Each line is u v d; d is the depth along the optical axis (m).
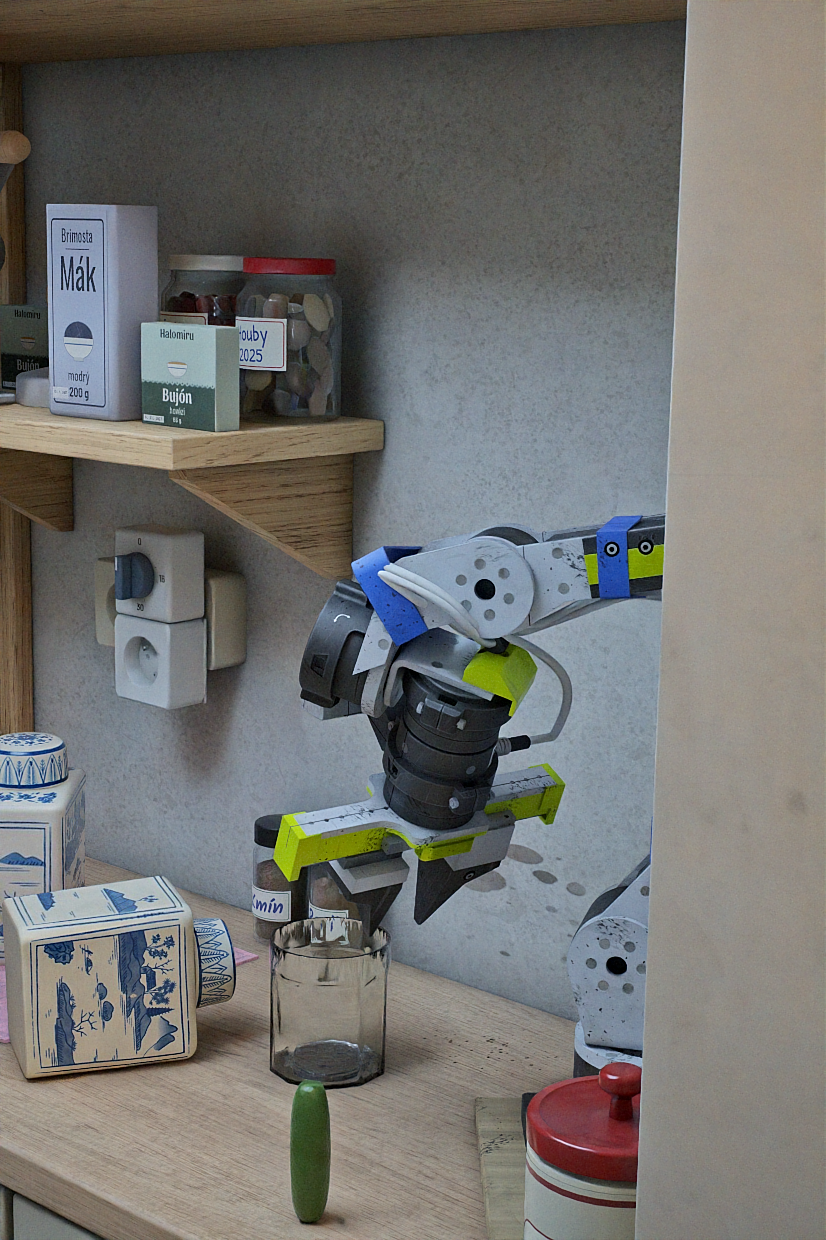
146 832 1.705
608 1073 0.956
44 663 1.769
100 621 1.654
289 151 1.488
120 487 1.669
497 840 1.200
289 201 1.495
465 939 1.473
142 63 1.583
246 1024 1.392
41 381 1.503
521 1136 1.195
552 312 1.345
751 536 0.703
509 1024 1.401
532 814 1.222
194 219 1.567
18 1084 1.288
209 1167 1.179
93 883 1.686
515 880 1.433
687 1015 0.750
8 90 1.674
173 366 1.366
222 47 1.488
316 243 1.482
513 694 1.099
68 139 1.655
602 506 1.338
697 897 0.739
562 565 1.075
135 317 1.405
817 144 0.666
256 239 1.524
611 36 1.285
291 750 1.571
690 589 0.724
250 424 1.406
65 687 1.754
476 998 1.448
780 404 0.689
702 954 0.741
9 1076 1.300
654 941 0.755
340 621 1.120
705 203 0.698
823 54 0.661
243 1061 1.330
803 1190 0.725
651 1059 0.764
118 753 1.716
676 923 0.747
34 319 1.629
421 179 1.406
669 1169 0.765
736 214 0.691
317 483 1.459
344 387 1.482
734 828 0.724
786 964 0.717
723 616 0.716
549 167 1.331
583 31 1.299
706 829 0.733
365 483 1.481
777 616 0.701
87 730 1.741
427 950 1.500
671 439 0.721
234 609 1.575
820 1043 0.712
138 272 1.401
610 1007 1.108
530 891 1.425
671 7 1.178
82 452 1.369
